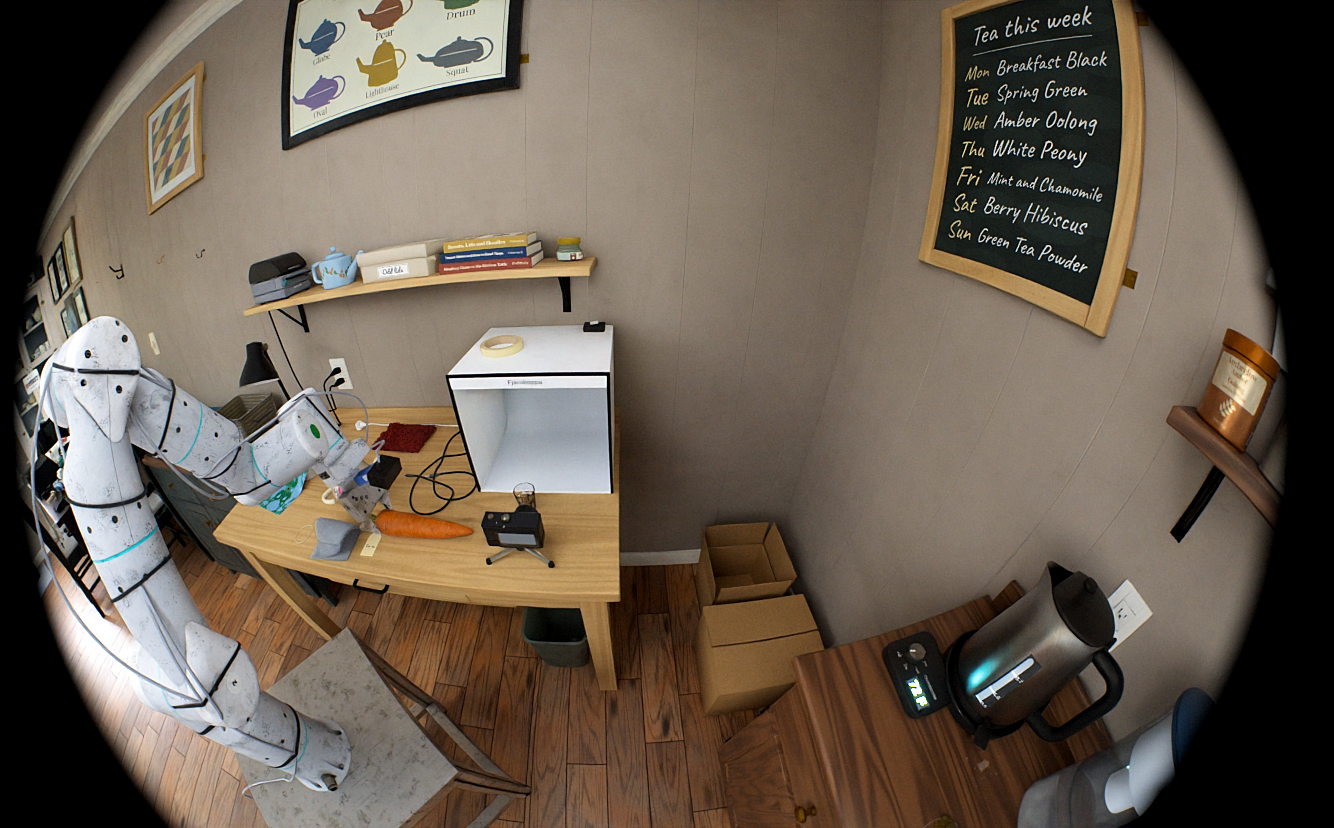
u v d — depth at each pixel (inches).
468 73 23.03
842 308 39.20
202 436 10.95
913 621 26.06
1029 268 15.28
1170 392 6.62
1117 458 10.02
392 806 12.07
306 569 26.01
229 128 17.97
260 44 13.48
